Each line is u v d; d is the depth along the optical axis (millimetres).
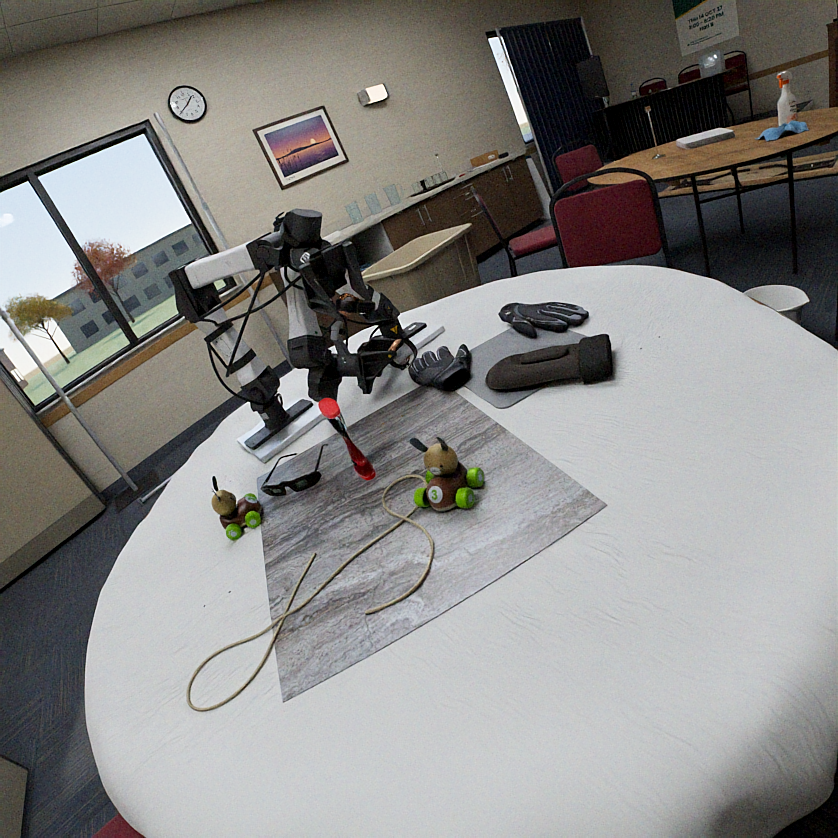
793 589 371
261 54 3579
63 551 3022
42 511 2956
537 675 430
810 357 607
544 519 602
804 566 384
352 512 784
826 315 1816
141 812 429
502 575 554
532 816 311
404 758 403
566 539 561
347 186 4358
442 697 449
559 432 744
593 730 357
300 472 974
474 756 382
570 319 1027
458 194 4458
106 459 3431
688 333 826
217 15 3285
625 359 842
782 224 2809
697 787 289
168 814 412
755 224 2985
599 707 376
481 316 1325
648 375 771
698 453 580
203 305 1006
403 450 886
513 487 678
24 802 1324
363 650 537
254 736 481
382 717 453
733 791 288
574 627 458
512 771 351
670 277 1044
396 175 4673
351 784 391
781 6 4691
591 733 355
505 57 5032
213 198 3616
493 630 496
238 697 540
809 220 2697
